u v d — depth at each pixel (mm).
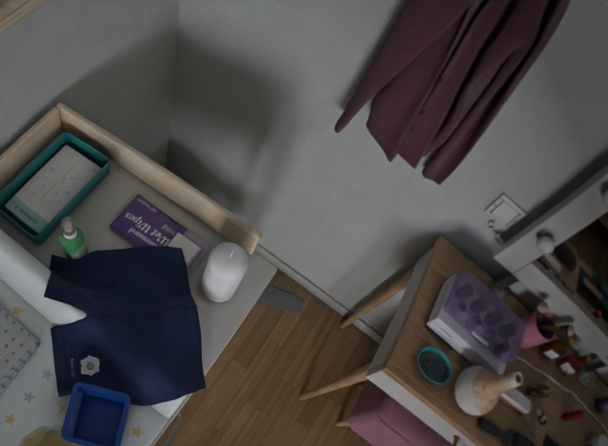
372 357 1683
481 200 909
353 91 970
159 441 1558
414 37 659
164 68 1289
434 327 938
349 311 1700
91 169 913
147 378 714
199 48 1207
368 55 866
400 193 1098
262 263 859
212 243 875
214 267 723
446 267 1027
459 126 779
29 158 938
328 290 1711
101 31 924
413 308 981
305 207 1438
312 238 1537
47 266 851
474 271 1023
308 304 1774
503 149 772
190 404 1614
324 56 952
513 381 713
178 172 1819
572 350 945
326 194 1319
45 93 905
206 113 1417
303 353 1692
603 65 481
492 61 596
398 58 714
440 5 581
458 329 895
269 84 1142
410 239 1191
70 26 829
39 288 777
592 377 891
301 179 1349
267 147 1347
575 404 863
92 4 837
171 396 700
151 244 850
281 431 1572
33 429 709
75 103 1023
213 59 1206
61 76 913
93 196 914
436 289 1002
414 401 960
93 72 1003
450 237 1067
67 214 881
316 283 1735
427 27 625
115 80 1106
